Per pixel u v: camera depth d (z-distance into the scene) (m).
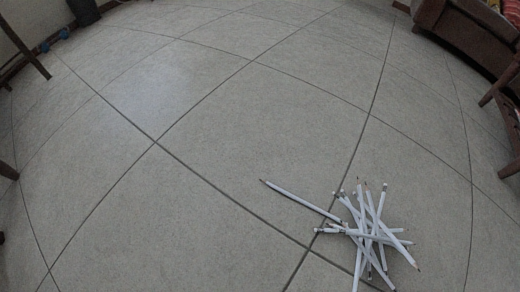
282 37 0.661
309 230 0.314
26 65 0.776
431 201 0.337
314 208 0.327
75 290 0.229
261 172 0.368
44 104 0.495
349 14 0.919
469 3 0.511
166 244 0.294
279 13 0.822
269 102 0.464
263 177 0.362
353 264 0.282
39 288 0.211
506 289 0.203
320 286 0.266
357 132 0.426
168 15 0.844
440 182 0.361
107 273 0.256
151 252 0.285
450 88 0.595
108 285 0.246
